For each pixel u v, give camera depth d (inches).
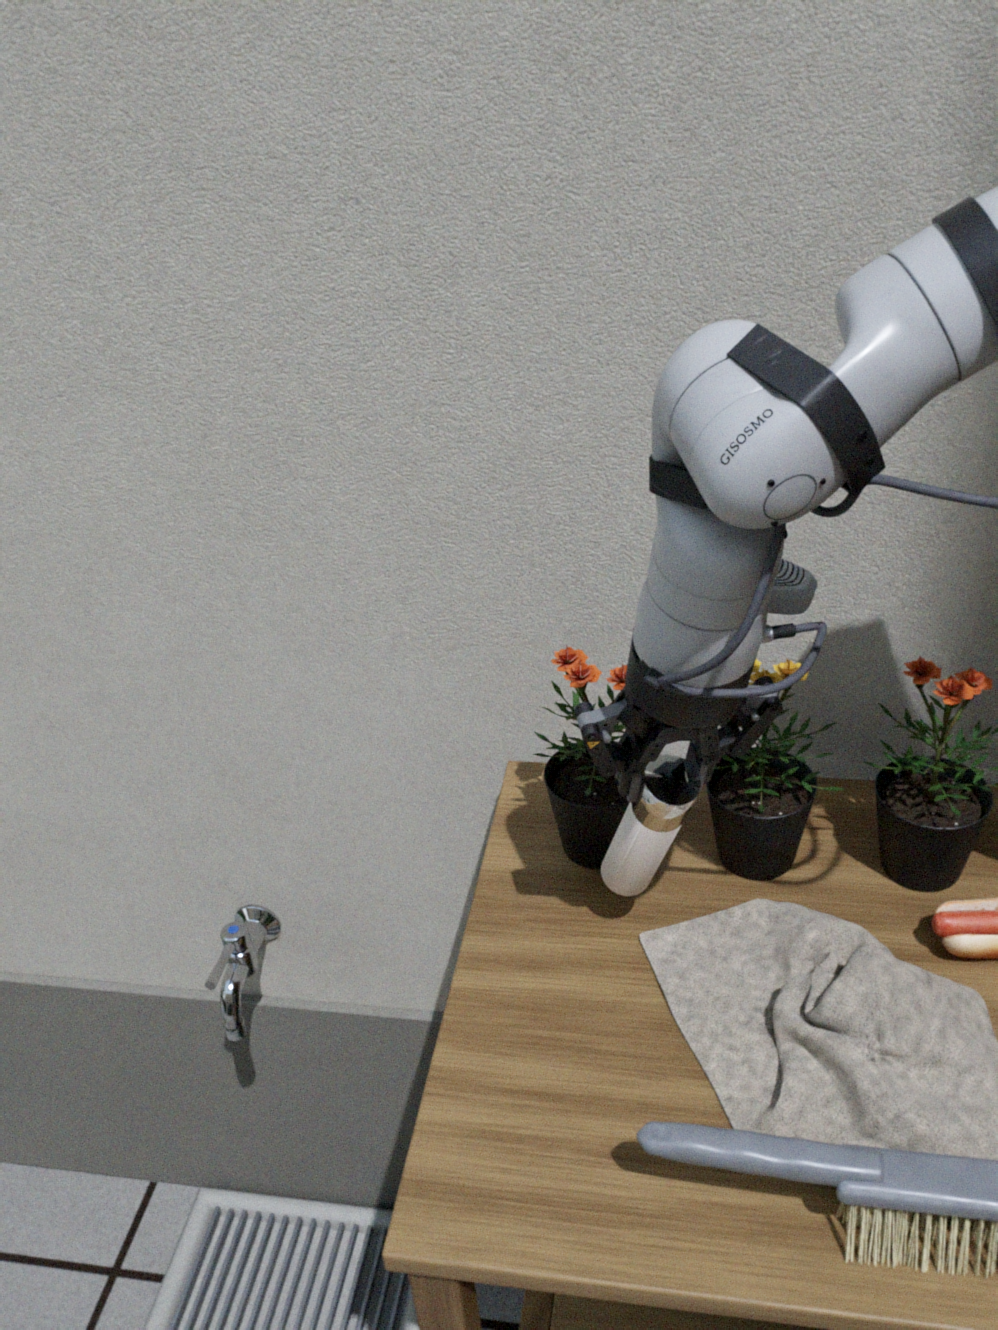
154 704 49.67
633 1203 31.38
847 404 21.60
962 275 21.18
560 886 40.85
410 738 48.37
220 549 44.74
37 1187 70.12
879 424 22.26
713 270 36.02
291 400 40.80
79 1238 67.35
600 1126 33.29
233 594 45.81
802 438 21.66
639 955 38.14
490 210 36.13
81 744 51.68
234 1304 63.52
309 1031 59.36
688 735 31.51
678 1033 35.62
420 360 39.20
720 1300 29.26
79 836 55.02
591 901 40.18
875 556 40.40
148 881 55.97
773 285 35.97
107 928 58.43
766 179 34.34
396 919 54.57
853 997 33.49
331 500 42.74
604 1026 36.02
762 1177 31.72
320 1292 62.66
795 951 36.86
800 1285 29.35
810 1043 33.52
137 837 54.40
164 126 36.36
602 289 36.90
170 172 37.11
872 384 21.63
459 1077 34.92
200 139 36.39
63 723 51.16
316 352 39.66
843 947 37.02
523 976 37.79
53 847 55.76
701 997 36.42
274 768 50.56
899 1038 32.75
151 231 38.28
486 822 50.25
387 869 52.84
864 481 23.17
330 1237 66.17
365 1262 64.87
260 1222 67.18
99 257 39.07
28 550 46.28
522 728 47.11
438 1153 32.97
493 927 39.55
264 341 39.75
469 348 38.69
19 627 48.55
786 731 38.63
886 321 21.54
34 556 46.39
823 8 31.74
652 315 37.09
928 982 34.31
